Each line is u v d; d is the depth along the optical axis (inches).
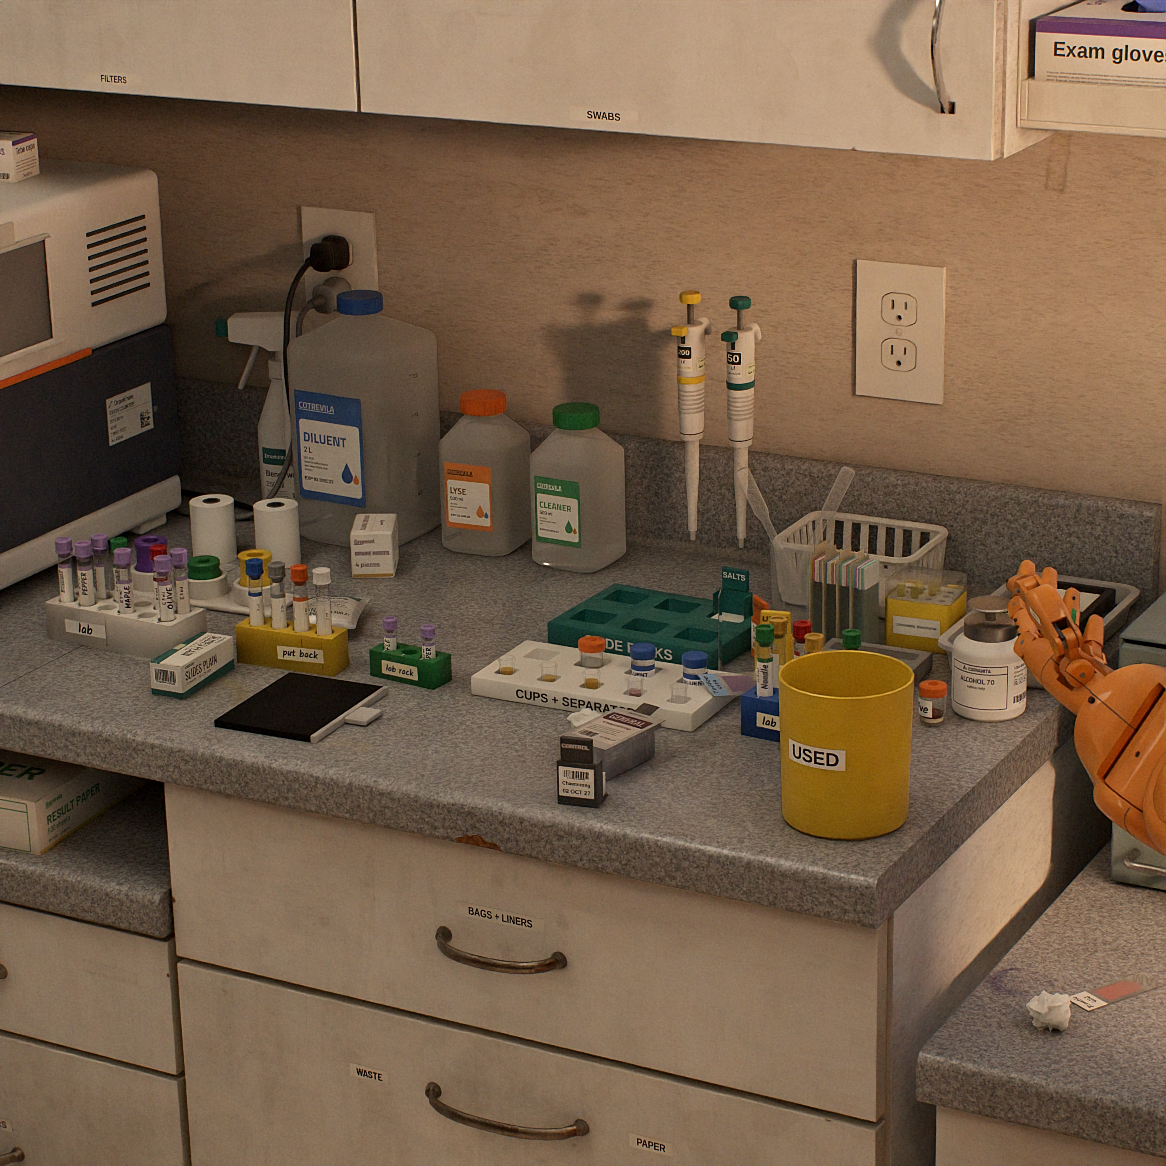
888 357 106.33
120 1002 100.77
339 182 115.66
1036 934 91.94
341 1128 97.64
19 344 105.72
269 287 118.76
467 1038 93.93
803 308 107.64
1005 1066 84.01
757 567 109.81
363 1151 97.48
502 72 95.92
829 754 85.43
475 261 113.75
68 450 109.51
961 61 88.32
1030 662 75.33
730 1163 90.42
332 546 113.23
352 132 114.69
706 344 110.00
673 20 92.45
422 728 95.41
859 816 86.05
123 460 112.55
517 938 91.78
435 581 109.09
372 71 98.27
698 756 92.70
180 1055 100.56
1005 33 88.24
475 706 97.14
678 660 100.05
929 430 106.67
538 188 111.46
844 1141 88.15
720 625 98.46
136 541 107.96
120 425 112.06
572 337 112.68
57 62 104.38
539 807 89.19
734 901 87.49
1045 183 101.80
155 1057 100.75
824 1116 88.37
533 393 114.26
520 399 114.63
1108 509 103.34
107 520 112.19
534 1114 93.54
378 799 91.51
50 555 109.43
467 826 90.16
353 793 91.91
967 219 103.56
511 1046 93.17
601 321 111.86
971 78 88.33
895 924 86.17
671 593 104.89
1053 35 88.83
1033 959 90.32
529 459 112.13
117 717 96.89
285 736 94.79
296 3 98.90
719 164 107.54
